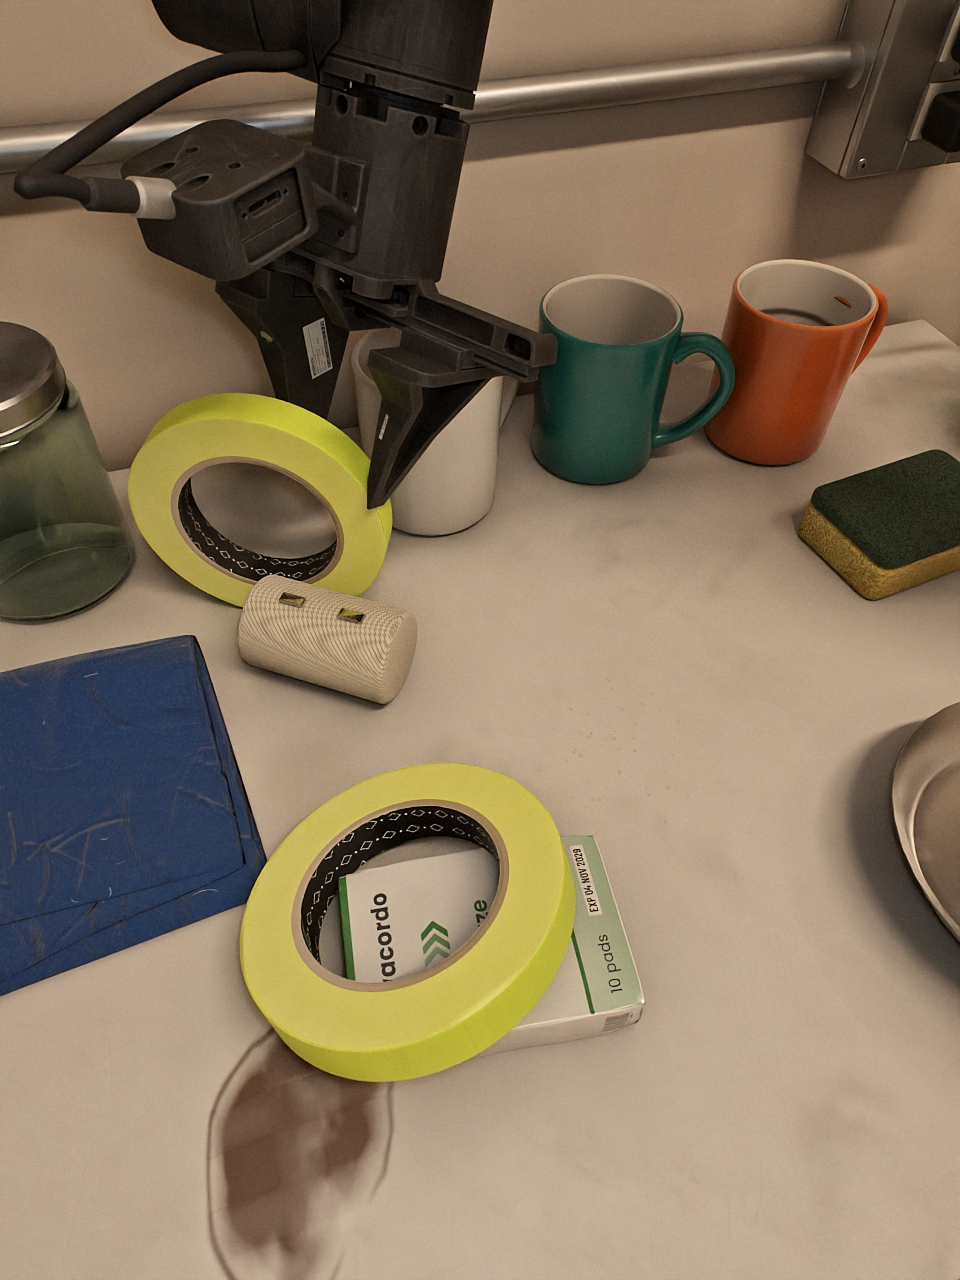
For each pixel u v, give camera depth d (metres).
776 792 0.399
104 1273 0.282
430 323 0.345
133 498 0.416
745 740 0.417
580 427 0.506
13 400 0.377
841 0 0.493
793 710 0.429
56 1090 0.316
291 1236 0.288
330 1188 0.297
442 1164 0.302
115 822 0.379
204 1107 0.313
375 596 0.476
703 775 0.404
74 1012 0.333
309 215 0.291
